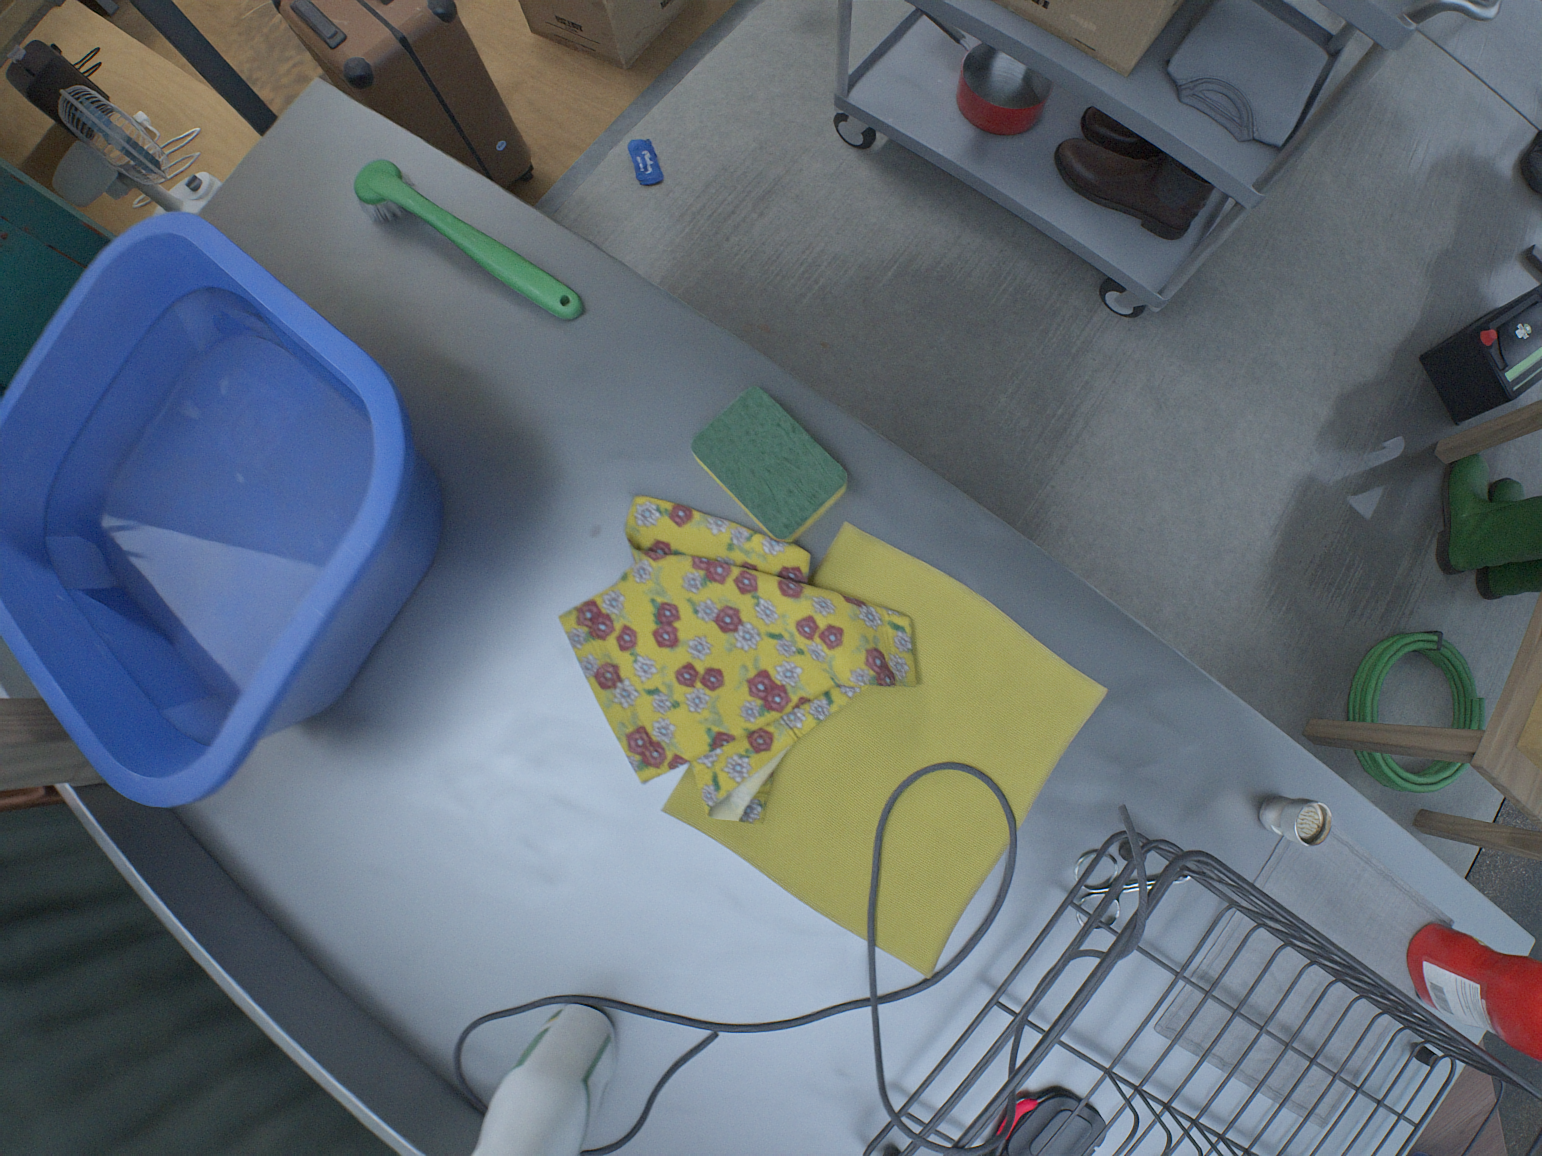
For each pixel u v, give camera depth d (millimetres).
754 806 508
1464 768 1226
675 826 510
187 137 1362
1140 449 1424
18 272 658
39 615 414
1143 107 992
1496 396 1278
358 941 499
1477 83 1574
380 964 496
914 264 1492
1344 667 1347
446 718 524
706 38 1596
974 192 1516
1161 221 1297
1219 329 1460
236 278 422
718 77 1577
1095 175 1299
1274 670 1351
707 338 564
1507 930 474
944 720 517
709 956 495
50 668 388
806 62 1579
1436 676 1336
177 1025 690
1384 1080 460
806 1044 484
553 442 554
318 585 389
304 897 504
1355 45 1587
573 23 1506
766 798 510
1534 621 851
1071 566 1392
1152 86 999
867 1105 475
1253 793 503
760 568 523
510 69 1600
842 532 538
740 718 510
